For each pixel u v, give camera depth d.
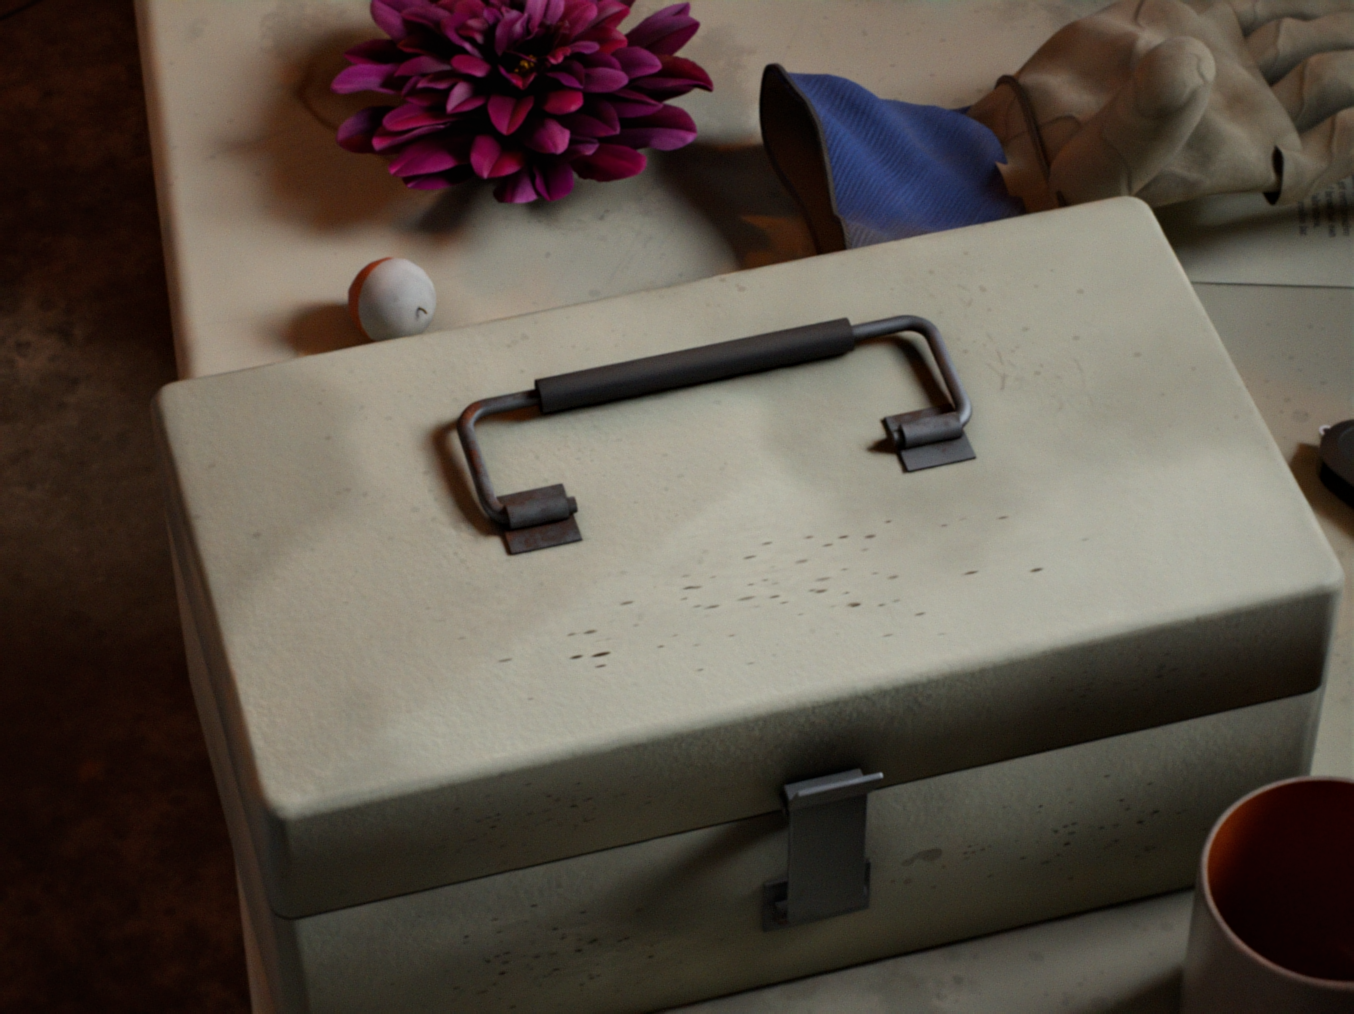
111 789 2.233
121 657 2.301
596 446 1.202
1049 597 1.160
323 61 1.535
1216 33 1.471
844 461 1.198
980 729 1.165
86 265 2.530
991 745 1.172
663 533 1.177
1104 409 1.213
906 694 1.143
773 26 1.550
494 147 1.453
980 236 1.267
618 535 1.176
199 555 1.171
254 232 1.468
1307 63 1.450
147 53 1.542
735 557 1.170
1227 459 1.199
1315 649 1.184
